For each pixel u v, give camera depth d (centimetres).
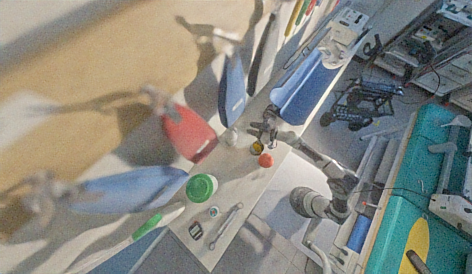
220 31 24.7
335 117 150.0
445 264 76.5
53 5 11.0
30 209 13.7
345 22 98.3
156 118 28.3
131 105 19.8
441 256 77.8
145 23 15.1
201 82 33.2
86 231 32.8
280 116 81.8
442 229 82.5
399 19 156.5
